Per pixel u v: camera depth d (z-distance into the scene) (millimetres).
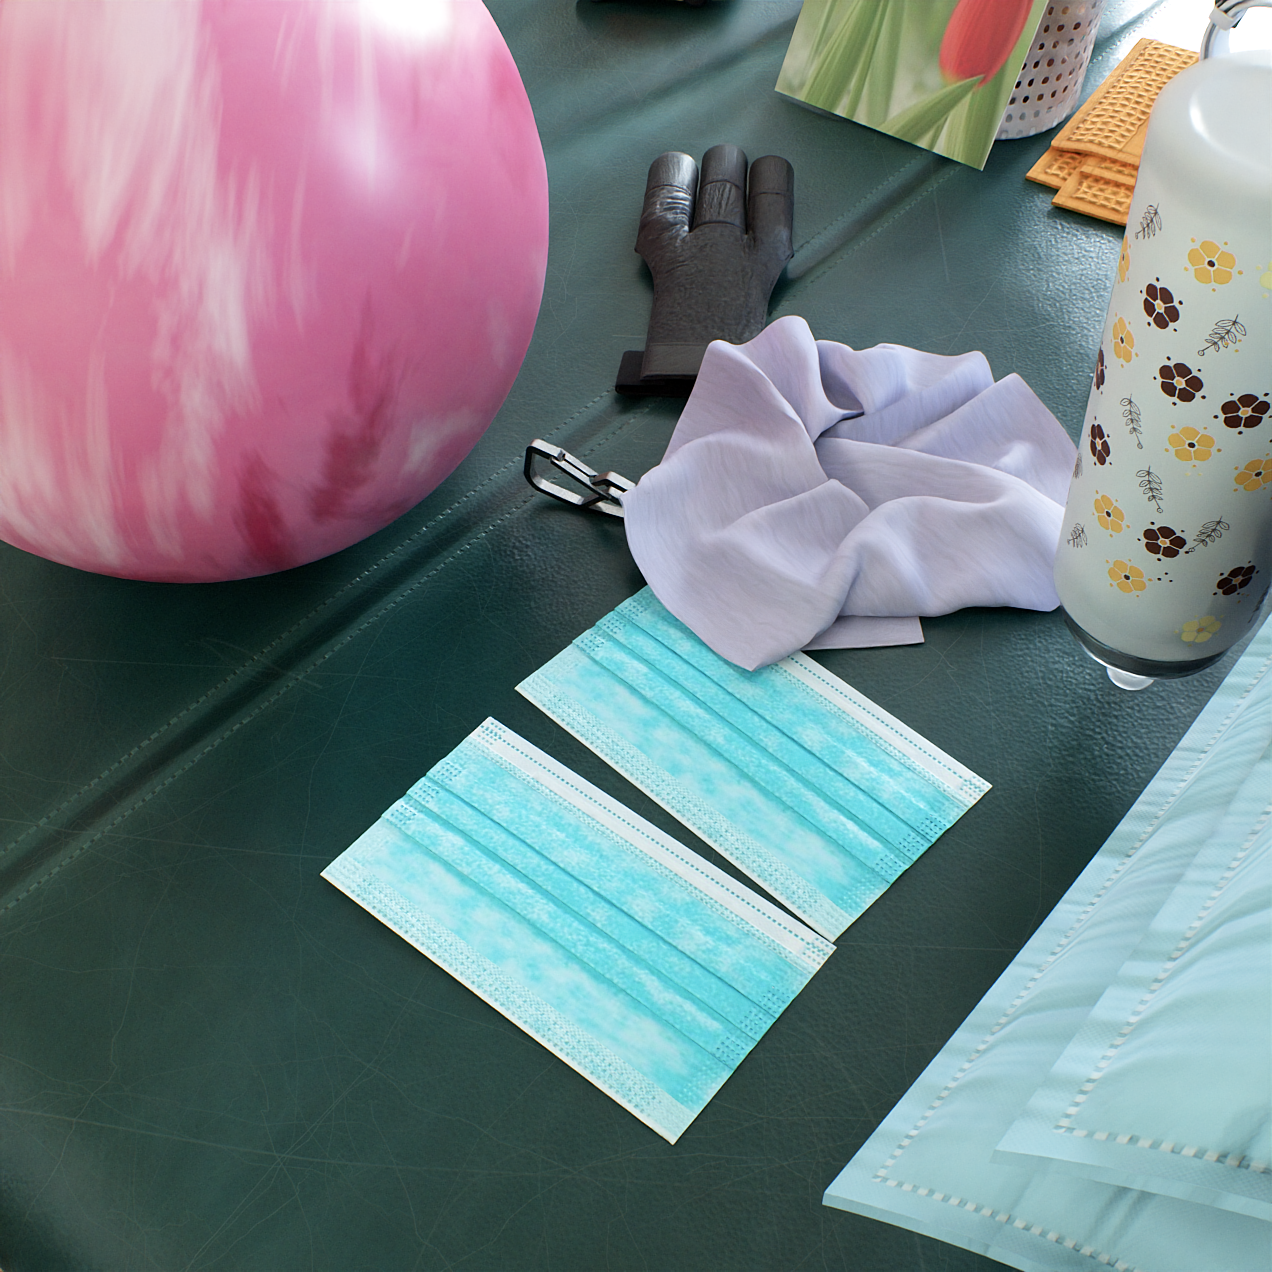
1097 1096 291
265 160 533
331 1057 590
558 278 866
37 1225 566
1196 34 989
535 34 1019
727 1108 571
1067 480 756
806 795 649
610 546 740
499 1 1049
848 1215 546
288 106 536
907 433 777
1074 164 907
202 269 533
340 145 546
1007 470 748
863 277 857
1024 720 671
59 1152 574
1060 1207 332
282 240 540
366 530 657
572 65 996
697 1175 556
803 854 633
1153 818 416
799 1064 580
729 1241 542
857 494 749
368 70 554
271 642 713
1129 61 963
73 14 519
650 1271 537
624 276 866
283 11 539
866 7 928
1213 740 432
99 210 522
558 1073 582
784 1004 593
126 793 668
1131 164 894
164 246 528
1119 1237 326
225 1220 554
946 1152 352
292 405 568
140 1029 601
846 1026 588
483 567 735
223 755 676
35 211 521
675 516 743
